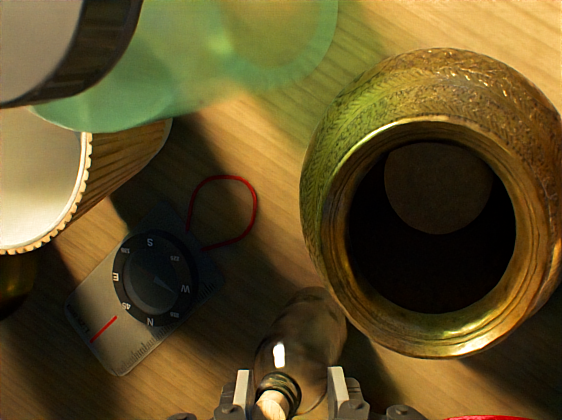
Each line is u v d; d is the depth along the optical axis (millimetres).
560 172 232
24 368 426
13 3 125
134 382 404
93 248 390
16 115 334
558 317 323
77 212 263
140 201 374
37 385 426
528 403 337
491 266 297
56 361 418
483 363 339
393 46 316
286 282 360
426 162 319
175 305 366
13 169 322
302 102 334
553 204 231
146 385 402
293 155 342
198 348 386
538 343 329
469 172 315
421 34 311
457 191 318
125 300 376
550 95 301
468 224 319
